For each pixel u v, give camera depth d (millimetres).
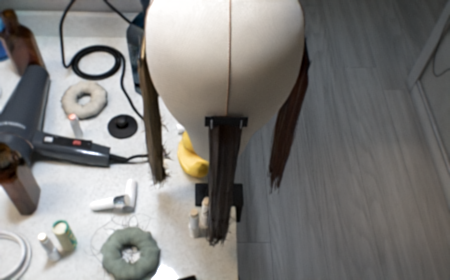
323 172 1879
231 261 753
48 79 933
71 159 829
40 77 907
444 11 1838
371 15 2470
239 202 806
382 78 2201
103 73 966
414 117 2068
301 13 486
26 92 861
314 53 2282
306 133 1991
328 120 2038
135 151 870
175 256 754
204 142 583
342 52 2294
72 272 732
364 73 2216
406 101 2122
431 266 1664
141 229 758
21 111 823
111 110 925
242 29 429
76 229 774
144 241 742
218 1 432
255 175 1857
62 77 971
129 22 906
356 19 2446
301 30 477
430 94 1974
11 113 814
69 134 887
